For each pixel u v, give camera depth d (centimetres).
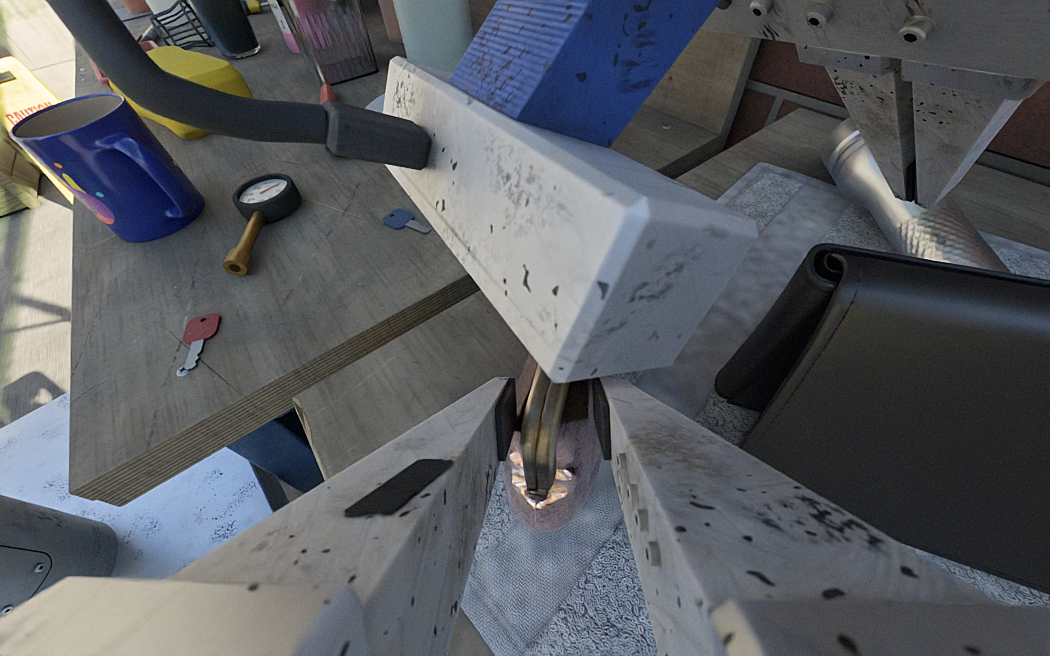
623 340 5.1
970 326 9.5
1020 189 26.7
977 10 8.5
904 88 13.4
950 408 10.8
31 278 175.7
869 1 9.9
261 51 71.2
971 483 11.9
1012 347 9.4
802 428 13.1
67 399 43.5
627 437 7.4
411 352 22.3
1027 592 13.5
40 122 33.7
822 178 29.1
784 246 24.5
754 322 21.2
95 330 31.1
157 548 33.3
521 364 21.3
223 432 27.0
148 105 5.8
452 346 22.4
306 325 29.6
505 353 21.8
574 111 6.3
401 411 20.1
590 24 5.7
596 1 5.5
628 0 5.8
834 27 11.3
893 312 10.0
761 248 24.6
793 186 28.1
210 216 39.7
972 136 12.9
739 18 13.4
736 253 5.1
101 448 24.6
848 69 13.1
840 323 10.6
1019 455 10.8
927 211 20.8
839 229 25.1
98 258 36.8
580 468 13.5
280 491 39.7
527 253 5.3
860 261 10.5
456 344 22.4
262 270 33.9
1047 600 13.3
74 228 40.3
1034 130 26.8
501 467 17.5
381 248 34.5
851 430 12.4
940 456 11.8
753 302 22.1
